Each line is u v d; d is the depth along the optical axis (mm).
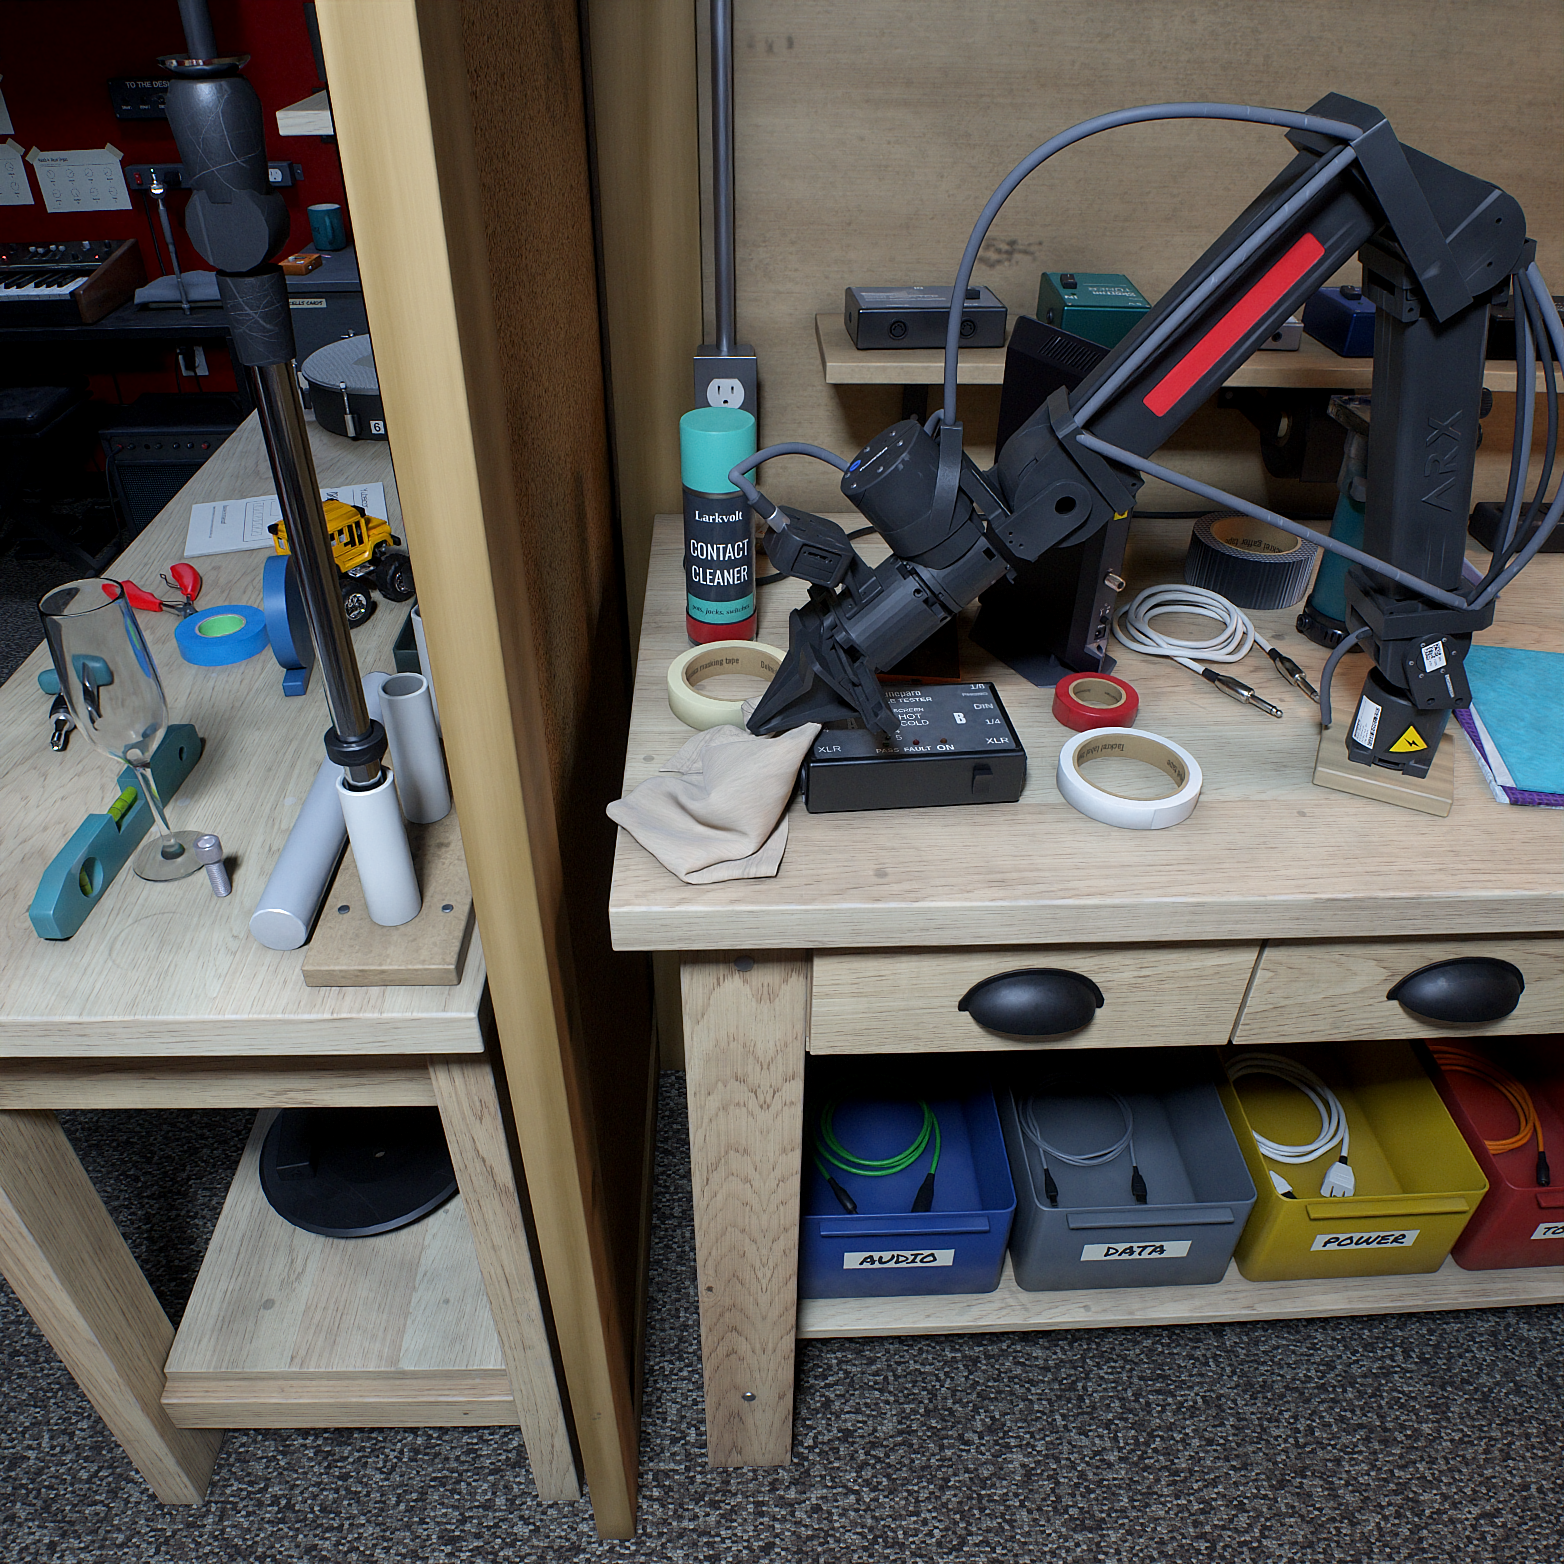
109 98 2803
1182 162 1065
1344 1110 1446
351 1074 885
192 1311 1222
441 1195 1296
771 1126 950
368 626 1164
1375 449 751
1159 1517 1258
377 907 791
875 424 1200
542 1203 883
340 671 692
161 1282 1460
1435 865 798
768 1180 992
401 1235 1300
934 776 823
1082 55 1012
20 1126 950
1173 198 1083
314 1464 1291
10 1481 1263
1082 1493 1278
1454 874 791
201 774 966
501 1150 908
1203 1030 876
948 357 692
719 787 779
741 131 1039
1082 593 929
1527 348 663
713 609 979
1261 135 1053
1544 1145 1403
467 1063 849
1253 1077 1487
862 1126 1424
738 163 1054
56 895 794
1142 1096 1463
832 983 833
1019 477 728
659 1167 1612
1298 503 1265
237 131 523
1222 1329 1431
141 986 777
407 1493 1269
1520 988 861
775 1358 1162
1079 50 1010
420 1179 1319
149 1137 1634
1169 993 852
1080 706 917
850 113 1033
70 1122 1651
